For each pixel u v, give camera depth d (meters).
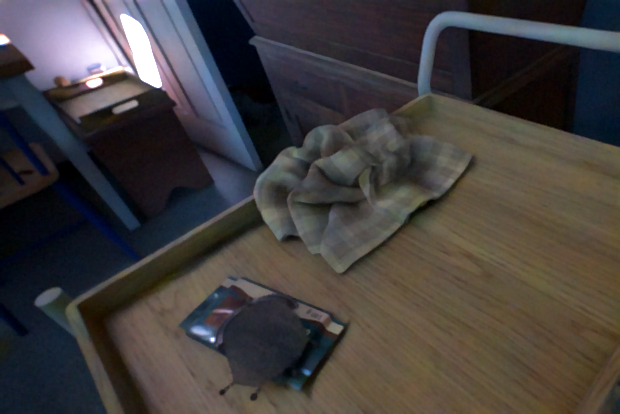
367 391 0.335
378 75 1.025
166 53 1.859
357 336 0.377
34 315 1.453
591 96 1.690
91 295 0.415
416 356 0.355
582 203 0.483
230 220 0.500
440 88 0.902
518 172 0.543
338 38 1.069
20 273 1.636
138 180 1.748
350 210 0.497
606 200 0.482
